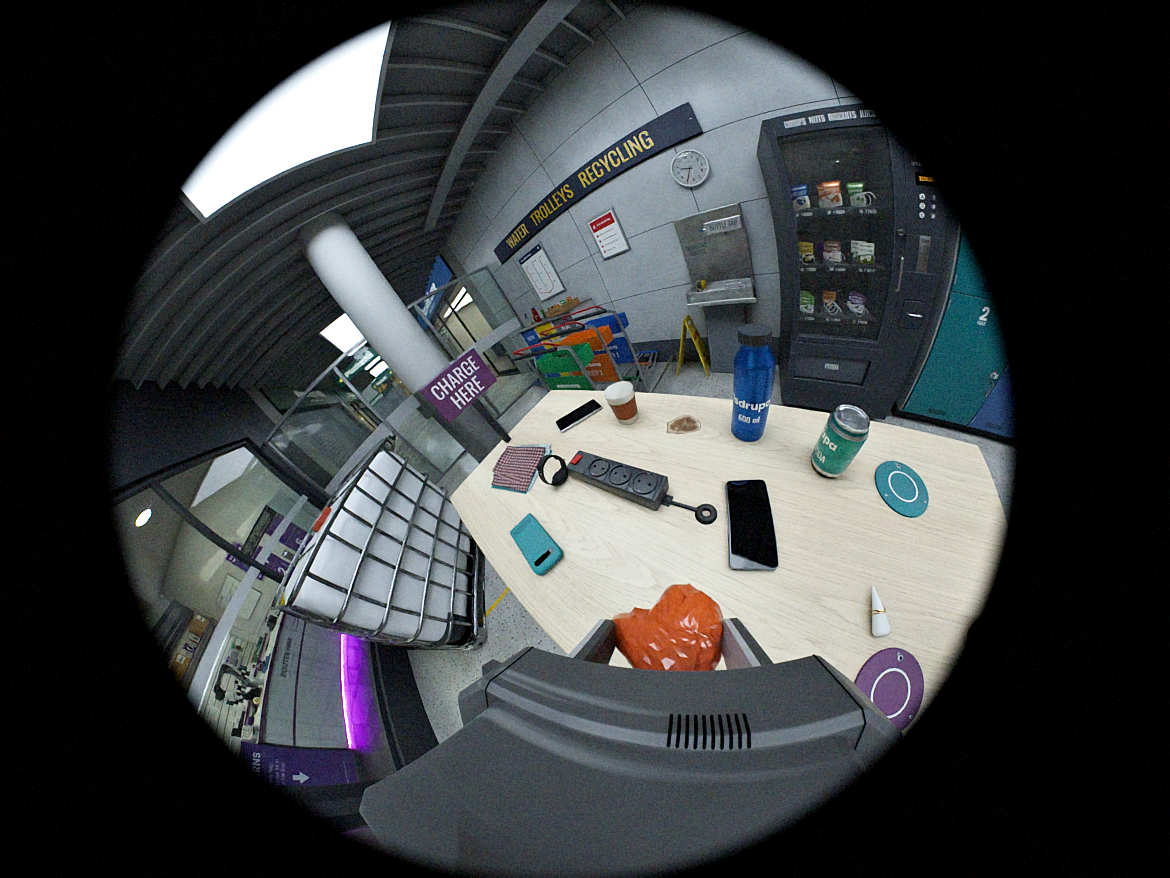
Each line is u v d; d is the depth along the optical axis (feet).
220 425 2.112
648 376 7.592
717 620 0.223
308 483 5.465
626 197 3.765
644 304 6.445
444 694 2.493
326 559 1.832
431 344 6.016
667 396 1.732
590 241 5.560
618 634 0.286
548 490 1.632
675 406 1.601
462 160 3.235
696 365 6.655
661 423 1.553
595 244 5.569
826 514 0.553
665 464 1.290
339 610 1.591
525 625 3.388
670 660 0.193
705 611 0.244
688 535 0.918
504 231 6.719
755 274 3.439
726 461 1.069
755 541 0.690
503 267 8.537
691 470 1.162
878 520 0.346
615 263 5.797
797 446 0.841
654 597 0.790
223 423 2.257
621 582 0.916
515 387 14.162
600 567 1.026
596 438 1.799
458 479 8.931
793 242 1.521
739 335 0.759
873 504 0.396
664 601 0.309
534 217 5.540
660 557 0.915
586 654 0.196
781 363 3.891
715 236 3.309
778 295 3.372
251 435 3.450
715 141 1.438
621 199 3.882
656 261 4.972
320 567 1.695
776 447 0.924
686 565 0.822
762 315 4.078
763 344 0.676
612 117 1.851
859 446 0.432
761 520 0.732
